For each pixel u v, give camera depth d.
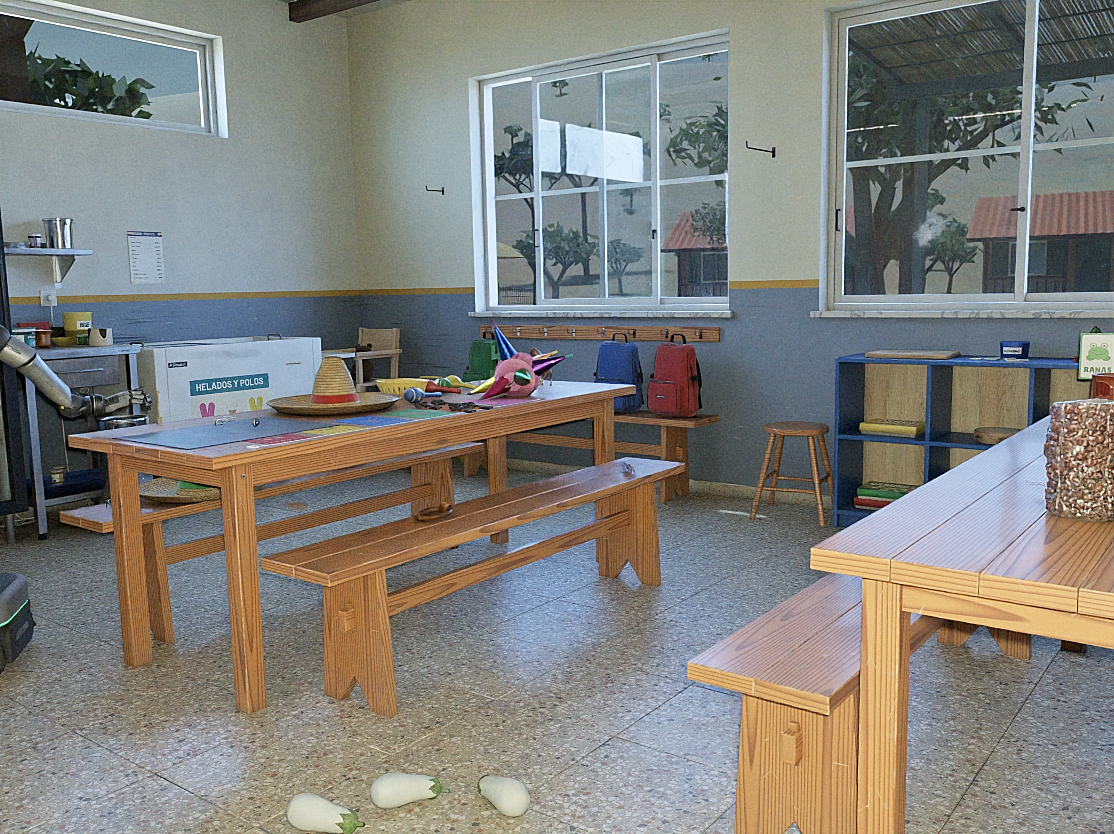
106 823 2.163
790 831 2.074
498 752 2.453
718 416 5.232
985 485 1.961
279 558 2.614
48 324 5.096
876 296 4.826
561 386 4.082
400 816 2.165
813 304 4.917
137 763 2.437
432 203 6.414
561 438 5.721
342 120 6.727
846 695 1.733
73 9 5.320
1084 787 2.225
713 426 5.343
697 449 5.421
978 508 1.768
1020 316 4.306
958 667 2.925
